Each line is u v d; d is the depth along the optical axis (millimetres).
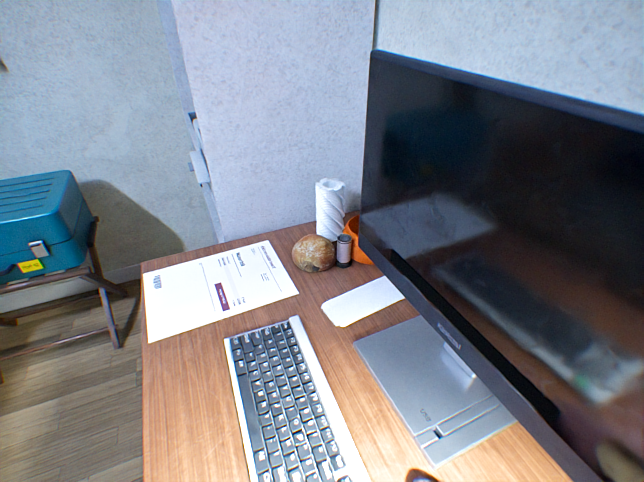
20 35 1209
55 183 1275
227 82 703
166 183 1680
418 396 535
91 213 1468
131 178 1606
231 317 687
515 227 359
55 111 1362
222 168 797
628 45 370
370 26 750
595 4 388
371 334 648
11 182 1288
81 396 1354
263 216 909
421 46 656
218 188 819
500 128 345
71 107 1375
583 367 331
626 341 290
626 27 367
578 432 355
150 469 474
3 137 1345
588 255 300
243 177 828
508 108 332
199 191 1766
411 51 685
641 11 353
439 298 508
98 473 1138
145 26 1326
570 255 314
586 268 304
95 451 1192
